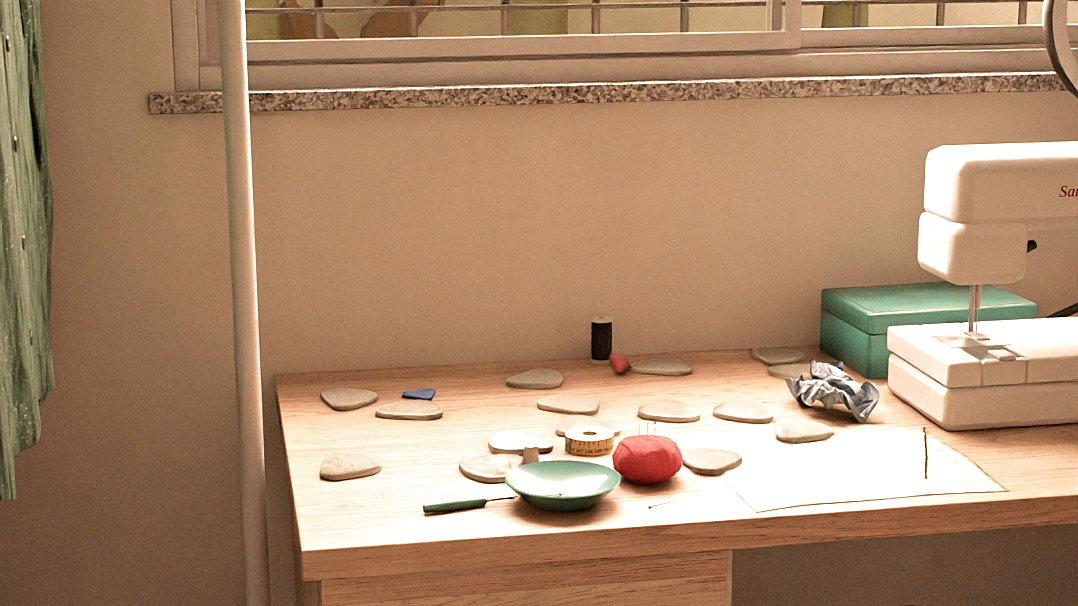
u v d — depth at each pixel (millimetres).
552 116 2078
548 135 2082
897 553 2281
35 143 1869
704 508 1601
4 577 2078
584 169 2100
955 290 2139
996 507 1622
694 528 1568
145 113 1986
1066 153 1836
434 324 2108
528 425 1861
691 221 2141
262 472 1787
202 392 2073
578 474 1658
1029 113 2195
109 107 1977
